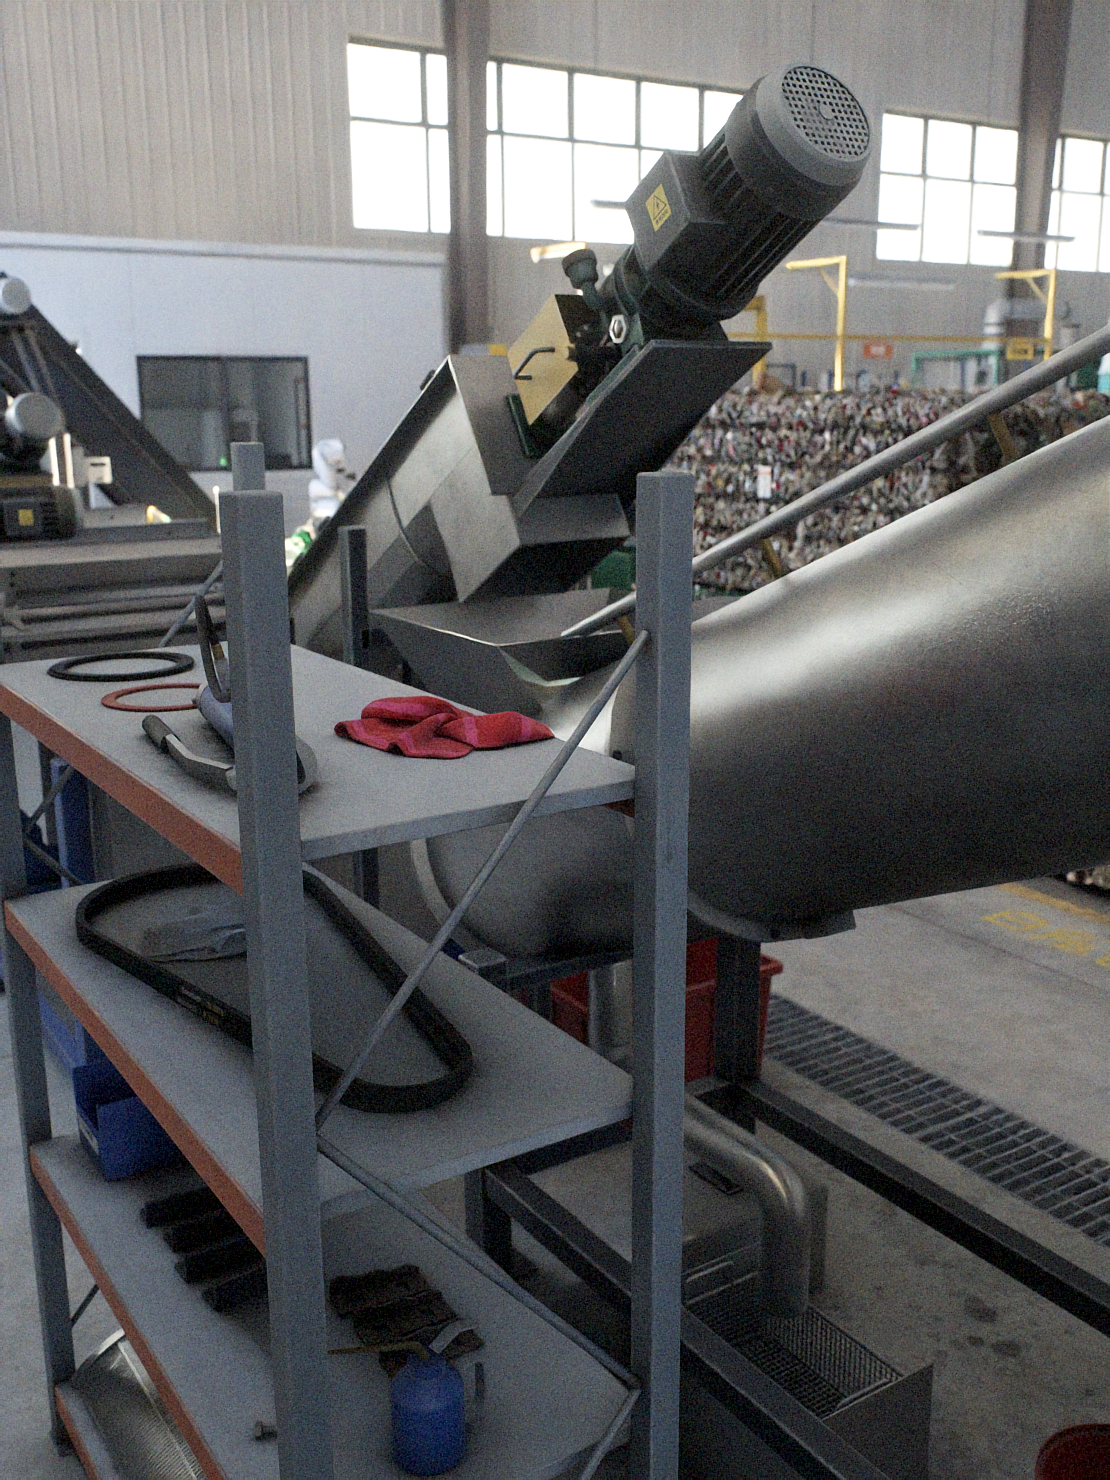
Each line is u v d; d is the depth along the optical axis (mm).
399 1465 1556
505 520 2392
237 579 1131
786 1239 2164
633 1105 1514
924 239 20682
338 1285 1841
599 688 2146
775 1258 2176
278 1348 1311
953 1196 2289
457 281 16655
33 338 7877
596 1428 1609
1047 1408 2434
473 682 2355
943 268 20820
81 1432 2223
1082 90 21679
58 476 7593
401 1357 1721
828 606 1668
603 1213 2623
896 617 1546
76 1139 2240
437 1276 1887
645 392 2133
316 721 1692
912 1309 2698
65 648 4545
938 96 20143
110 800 3041
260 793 1171
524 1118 1480
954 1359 2559
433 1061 1607
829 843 1728
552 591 2658
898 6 19440
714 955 3710
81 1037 3226
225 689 1585
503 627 2665
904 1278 2792
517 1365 1714
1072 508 1361
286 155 15324
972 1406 2440
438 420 2535
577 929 2309
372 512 2805
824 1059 3716
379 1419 1626
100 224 14442
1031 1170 3174
